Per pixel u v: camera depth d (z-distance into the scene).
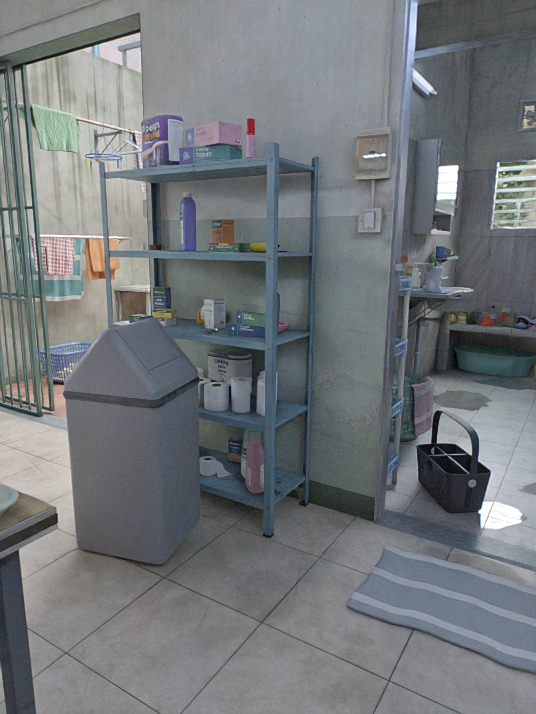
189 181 2.342
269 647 1.472
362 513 2.172
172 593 1.697
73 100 4.382
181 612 1.609
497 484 2.501
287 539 2.015
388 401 2.107
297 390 2.235
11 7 2.763
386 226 1.901
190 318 2.485
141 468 1.758
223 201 2.263
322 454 2.225
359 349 2.046
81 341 4.759
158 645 1.476
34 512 0.732
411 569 1.823
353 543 1.992
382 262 1.933
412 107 3.394
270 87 2.048
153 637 1.506
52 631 1.525
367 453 2.109
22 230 3.135
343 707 1.283
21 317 3.315
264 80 2.056
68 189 4.447
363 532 2.070
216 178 2.224
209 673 1.381
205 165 1.871
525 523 2.149
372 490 2.127
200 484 2.173
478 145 4.744
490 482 2.521
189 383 1.913
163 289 2.387
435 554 1.925
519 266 4.733
